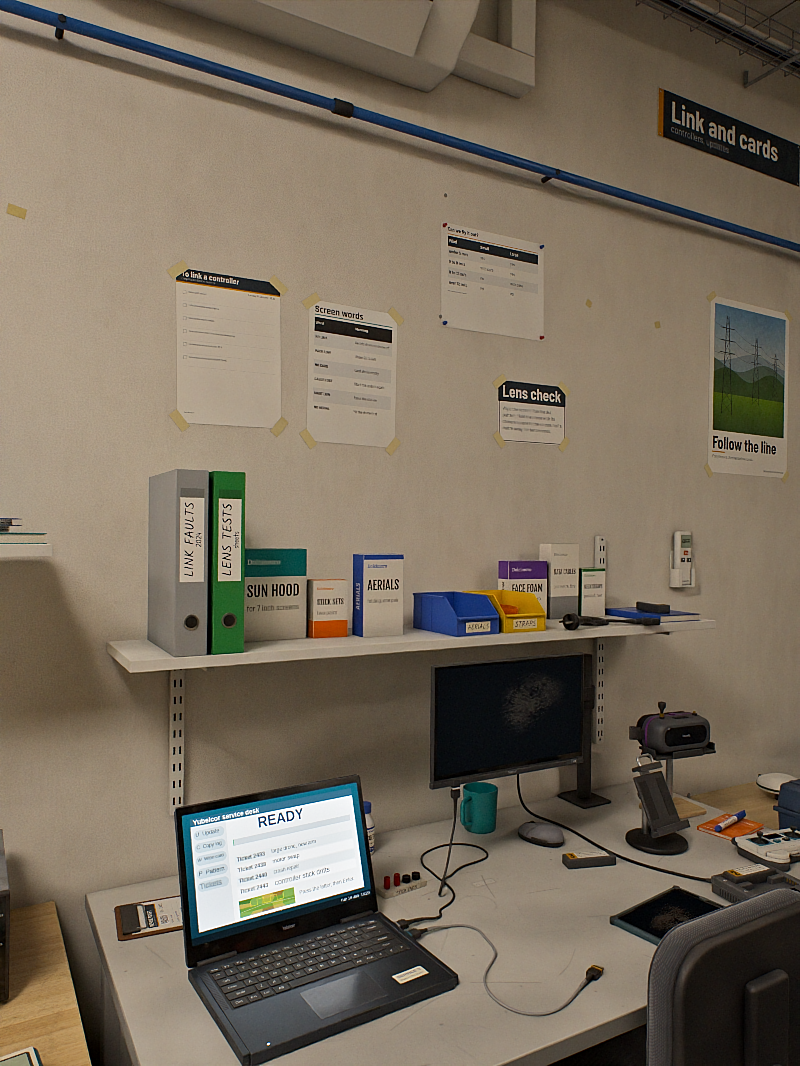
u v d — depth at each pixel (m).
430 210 1.760
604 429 2.027
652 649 2.120
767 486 2.356
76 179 1.394
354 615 1.514
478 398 1.829
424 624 1.606
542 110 1.917
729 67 2.256
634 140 2.072
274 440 1.581
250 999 1.062
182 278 1.487
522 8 1.810
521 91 1.849
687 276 2.177
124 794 1.442
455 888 1.442
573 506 1.976
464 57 1.731
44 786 1.375
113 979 1.140
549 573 1.835
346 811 1.343
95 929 1.289
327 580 1.473
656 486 2.123
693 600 2.199
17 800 1.354
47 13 1.318
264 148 1.566
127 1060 1.241
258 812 1.263
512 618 1.581
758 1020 1.079
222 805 1.237
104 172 1.417
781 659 2.396
